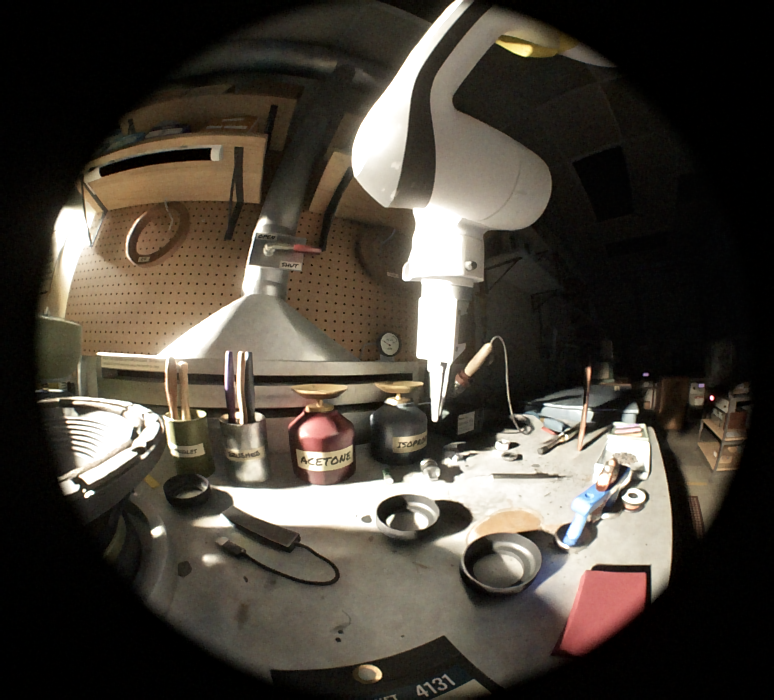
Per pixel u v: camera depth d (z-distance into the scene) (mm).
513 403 790
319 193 448
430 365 253
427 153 92
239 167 284
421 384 410
